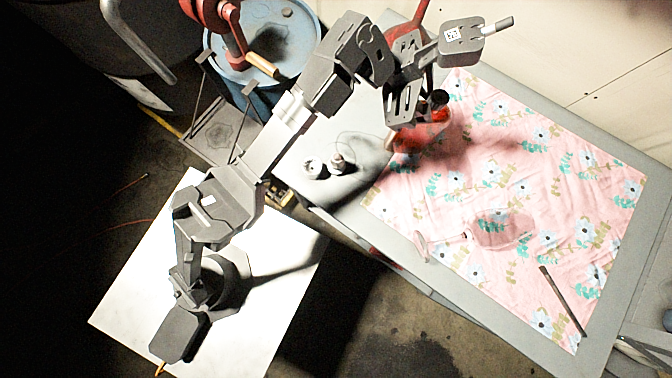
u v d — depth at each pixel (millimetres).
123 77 885
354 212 571
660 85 496
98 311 653
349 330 1323
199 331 630
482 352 1305
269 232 705
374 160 601
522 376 1281
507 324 519
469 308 526
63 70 1675
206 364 627
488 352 1305
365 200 576
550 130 622
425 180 589
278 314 656
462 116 629
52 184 1491
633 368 855
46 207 1459
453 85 650
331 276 1386
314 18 783
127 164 1525
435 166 597
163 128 1584
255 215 352
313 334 1317
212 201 356
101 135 1568
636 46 471
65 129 1575
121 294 663
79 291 1354
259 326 649
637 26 449
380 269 1397
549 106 640
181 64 889
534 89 654
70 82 1654
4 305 1334
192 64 921
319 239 702
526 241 558
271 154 337
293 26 793
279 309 659
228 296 650
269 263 686
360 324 1330
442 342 1314
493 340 1319
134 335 641
